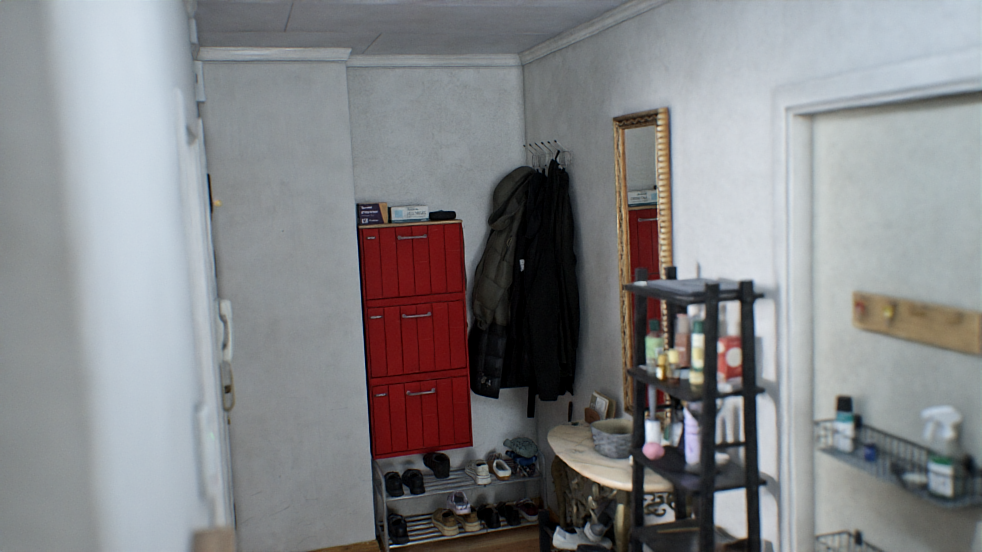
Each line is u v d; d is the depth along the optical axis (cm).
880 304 218.6
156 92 139.3
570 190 400.3
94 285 67.3
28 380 62.6
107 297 73.1
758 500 252.4
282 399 412.5
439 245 431.0
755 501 252.2
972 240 191.7
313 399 416.7
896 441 218.8
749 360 247.1
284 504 417.7
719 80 272.1
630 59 330.8
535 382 416.7
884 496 224.6
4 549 63.3
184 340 155.6
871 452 222.2
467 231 452.9
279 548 419.1
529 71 442.6
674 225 307.0
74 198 62.3
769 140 249.2
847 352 233.7
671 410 293.4
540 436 470.2
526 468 435.8
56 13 61.5
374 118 433.7
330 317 415.2
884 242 217.3
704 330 244.0
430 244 429.6
